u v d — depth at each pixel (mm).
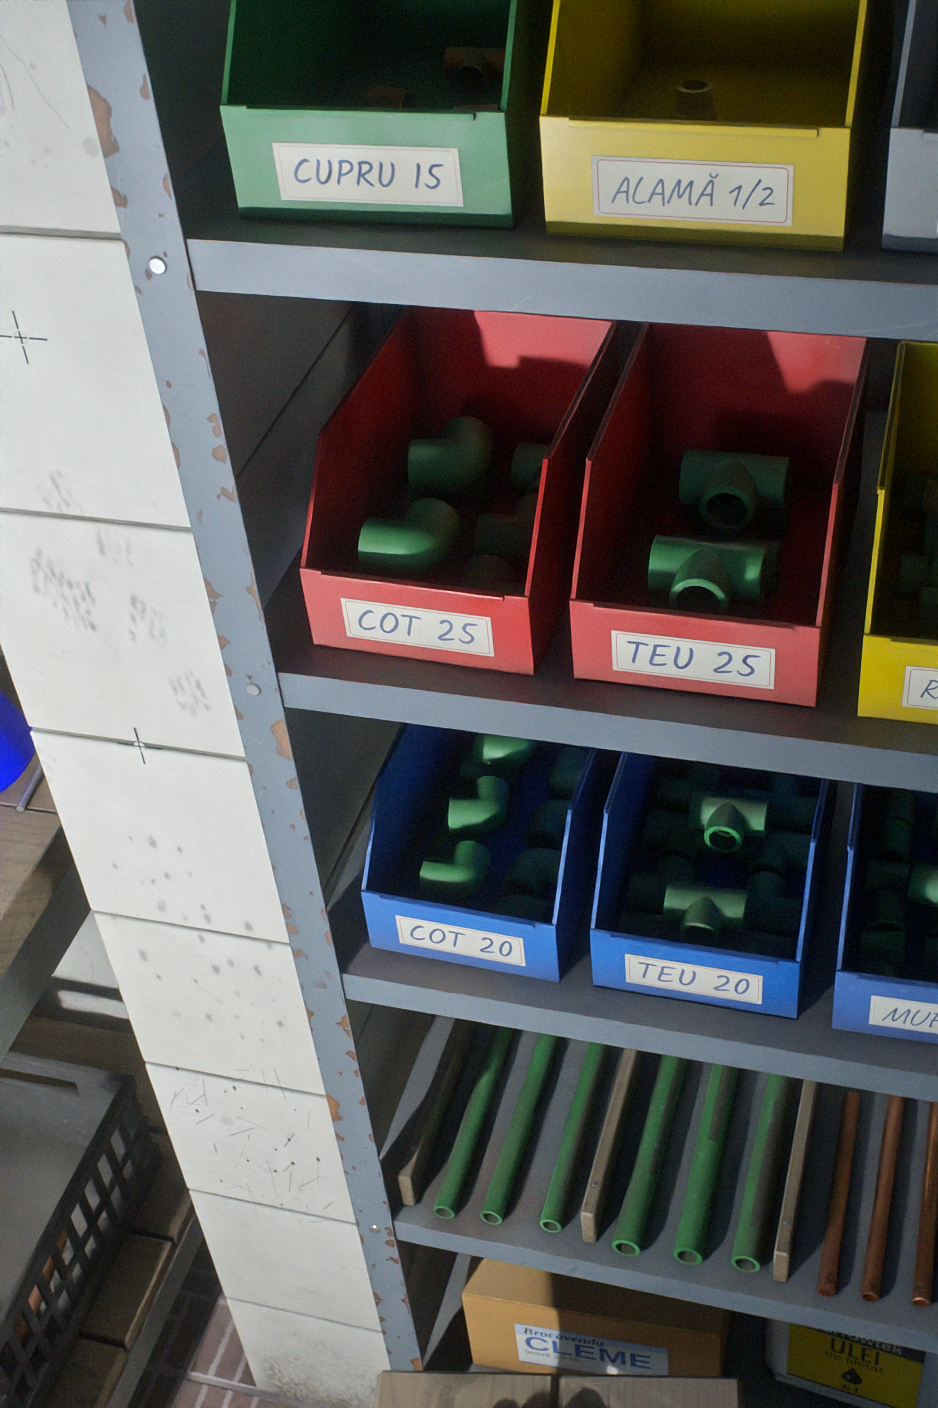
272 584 1228
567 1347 1735
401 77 1038
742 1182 1514
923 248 824
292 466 1237
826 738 1010
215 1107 1565
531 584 1033
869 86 866
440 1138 1571
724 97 980
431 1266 1909
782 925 1262
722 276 829
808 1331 1661
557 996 1257
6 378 1061
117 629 1184
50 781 1314
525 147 884
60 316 1018
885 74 959
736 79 999
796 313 832
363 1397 1884
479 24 1044
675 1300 1686
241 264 898
